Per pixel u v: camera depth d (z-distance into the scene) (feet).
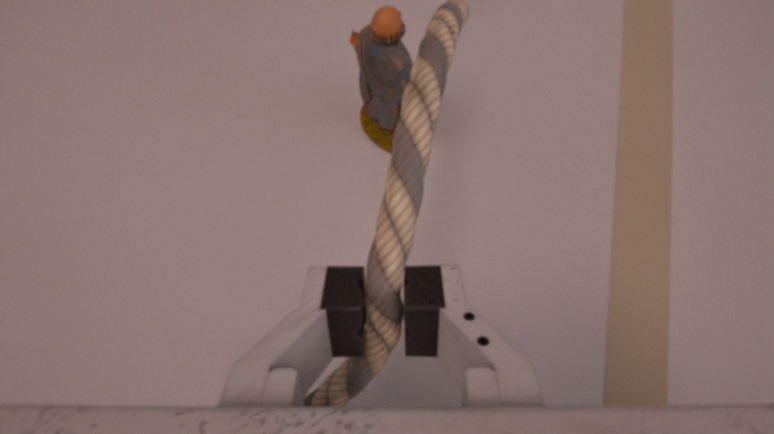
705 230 0.844
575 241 0.855
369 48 0.686
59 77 1.044
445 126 0.941
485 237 0.869
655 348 0.790
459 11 0.476
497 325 0.821
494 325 0.821
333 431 0.252
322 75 0.996
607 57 0.962
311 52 1.015
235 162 0.950
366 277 0.383
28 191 0.964
